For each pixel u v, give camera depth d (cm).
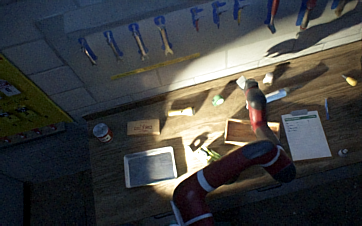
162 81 185.2
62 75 159.3
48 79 159.6
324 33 179.2
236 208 252.0
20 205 263.0
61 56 146.9
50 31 130.6
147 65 166.2
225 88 200.0
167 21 140.9
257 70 194.9
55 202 274.8
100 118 202.7
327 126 179.8
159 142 189.6
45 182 284.5
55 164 258.0
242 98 195.2
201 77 190.9
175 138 189.4
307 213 243.2
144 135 192.5
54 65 151.5
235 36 161.5
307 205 245.8
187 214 129.3
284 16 156.2
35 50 139.9
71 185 279.8
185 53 164.5
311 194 249.0
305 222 240.6
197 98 199.6
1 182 246.5
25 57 142.3
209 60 177.2
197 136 188.0
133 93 189.8
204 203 132.5
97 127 188.0
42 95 166.6
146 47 153.3
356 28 182.2
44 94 168.0
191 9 137.6
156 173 180.8
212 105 195.9
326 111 183.1
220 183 128.4
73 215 267.5
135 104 197.8
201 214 128.5
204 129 189.4
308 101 188.3
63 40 136.8
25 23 125.5
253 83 162.4
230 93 197.9
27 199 275.4
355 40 193.6
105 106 195.3
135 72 168.9
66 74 159.4
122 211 174.2
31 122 187.9
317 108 185.2
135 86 183.2
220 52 172.8
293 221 242.0
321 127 179.6
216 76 193.8
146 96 195.9
